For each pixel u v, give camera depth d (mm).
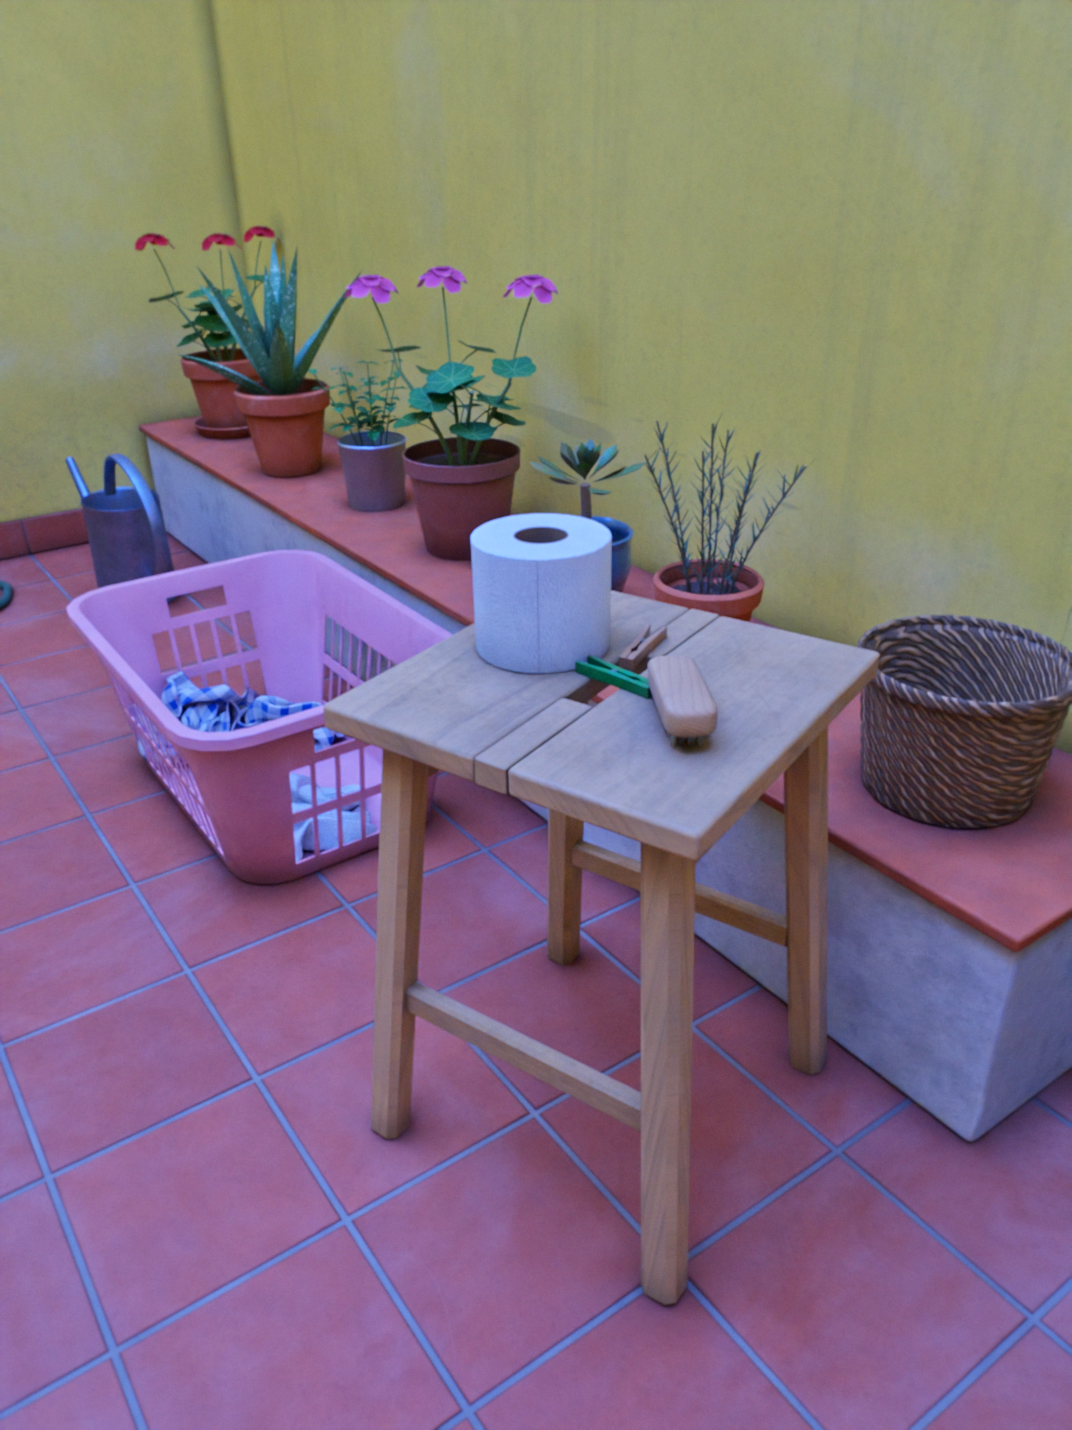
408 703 834
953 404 1150
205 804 1338
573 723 802
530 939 1287
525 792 744
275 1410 817
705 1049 1130
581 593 852
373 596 1582
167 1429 807
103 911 1347
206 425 2422
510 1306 886
